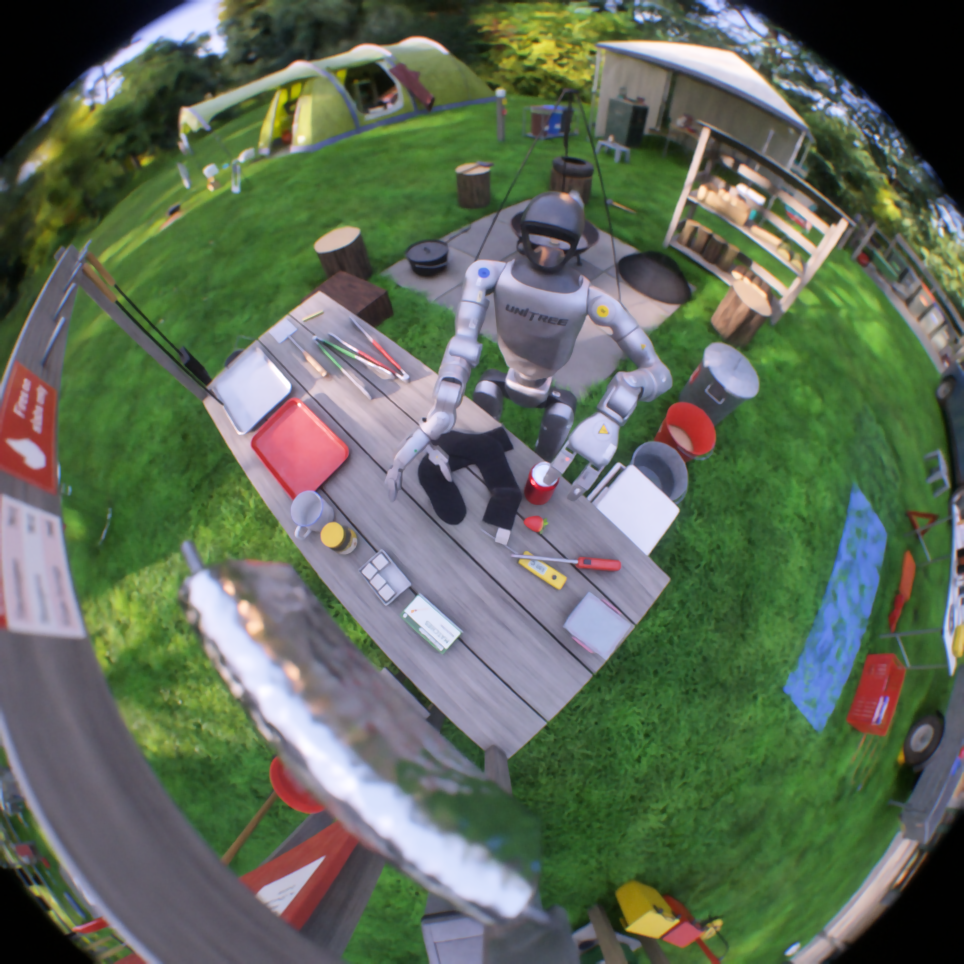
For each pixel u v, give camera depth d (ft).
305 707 0.545
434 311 6.624
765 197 9.784
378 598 2.590
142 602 5.253
